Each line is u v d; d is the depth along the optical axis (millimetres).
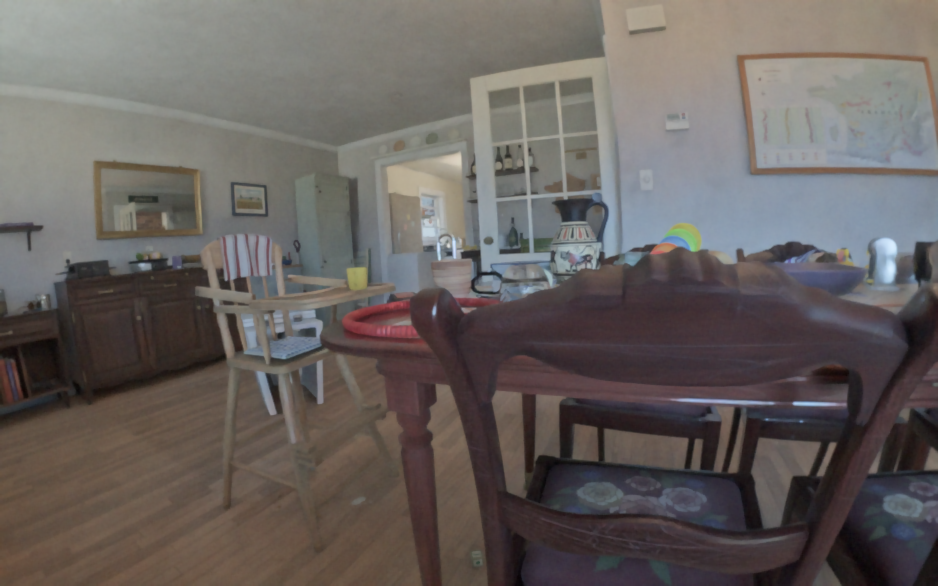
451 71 3071
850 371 213
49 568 753
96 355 2198
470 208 4392
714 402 377
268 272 1383
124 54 1955
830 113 1404
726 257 847
